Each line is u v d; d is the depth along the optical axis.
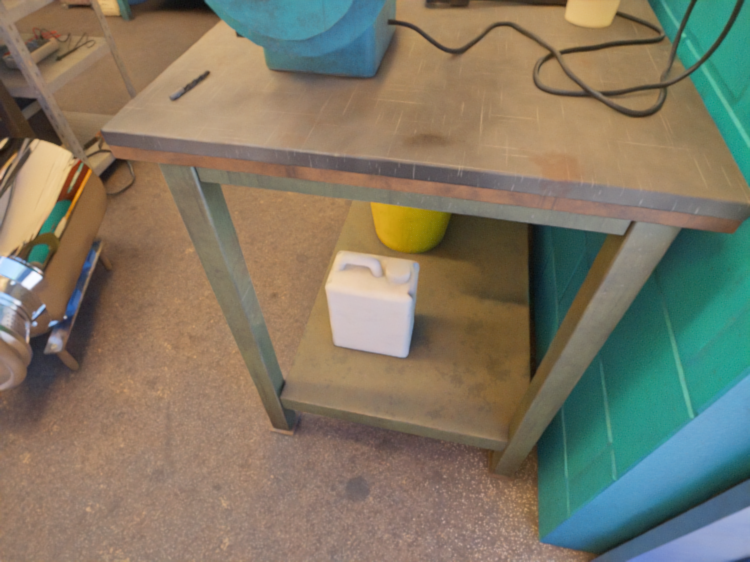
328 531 1.041
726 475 0.597
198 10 3.265
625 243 0.510
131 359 1.351
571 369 0.713
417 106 0.527
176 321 1.440
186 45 2.854
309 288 1.520
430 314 1.195
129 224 1.747
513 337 1.143
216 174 0.572
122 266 1.602
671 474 0.628
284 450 1.166
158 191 1.878
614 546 0.929
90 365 1.339
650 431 0.600
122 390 1.284
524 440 0.936
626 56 0.610
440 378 1.072
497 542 1.019
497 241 1.368
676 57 0.607
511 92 0.546
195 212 0.626
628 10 0.723
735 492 0.570
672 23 0.716
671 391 0.564
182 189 0.598
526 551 1.006
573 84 0.558
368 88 0.558
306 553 1.012
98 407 1.251
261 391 1.035
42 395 1.276
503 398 1.036
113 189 1.894
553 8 0.730
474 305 1.212
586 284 0.617
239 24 0.492
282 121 0.511
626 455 0.658
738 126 0.506
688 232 0.581
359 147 0.474
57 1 3.503
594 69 0.585
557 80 0.565
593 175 0.437
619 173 0.438
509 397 1.037
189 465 1.144
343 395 1.048
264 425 1.211
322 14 0.442
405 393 1.049
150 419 1.226
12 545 1.025
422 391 1.051
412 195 0.531
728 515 0.575
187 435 1.196
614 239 0.538
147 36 2.970
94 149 1.917
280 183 0.560
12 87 1.545
